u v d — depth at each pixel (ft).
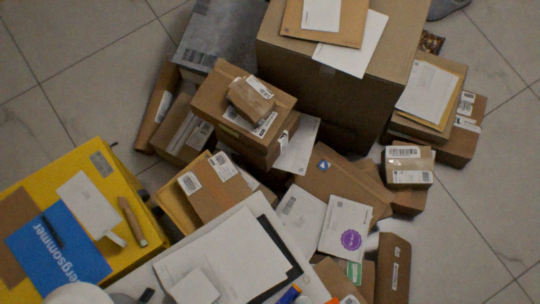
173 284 4.764
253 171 7.039
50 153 7.613
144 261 5.531
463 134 7.263
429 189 7.493
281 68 5.882
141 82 7.946
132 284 4.795
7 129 7.716
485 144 7.694
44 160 7.582
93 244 5.344
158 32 8.193
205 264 4.817
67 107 7.821
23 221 5.406
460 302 7.046
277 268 4.811
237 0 7.113
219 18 7.039
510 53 8.125
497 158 7.633
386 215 6.799
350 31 5.459
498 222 7.362
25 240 5.344
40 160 7.582
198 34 6.974
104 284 5.359
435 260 7.205
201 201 5.956
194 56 6.871
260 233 4.902
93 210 5.451
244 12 7.057
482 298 7.063
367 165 6.992
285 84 6.237
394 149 6.927
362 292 6.348
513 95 7.922
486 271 7.166
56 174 5.562
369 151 7.382
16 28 8.198
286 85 6.254
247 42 6.921
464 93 7.441
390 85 5.412
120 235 5.380
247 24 7.008
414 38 5.496
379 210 6.688
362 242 6.516
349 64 5.384
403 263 6.866
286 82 6.177
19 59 8.044
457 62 7.297
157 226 5.624
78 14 8.276
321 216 6.582
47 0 8.346
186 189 5.991
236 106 5.661
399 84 5.357
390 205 7.148
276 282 4.775
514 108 7.861
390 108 5.901
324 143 7.410
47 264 5.277
